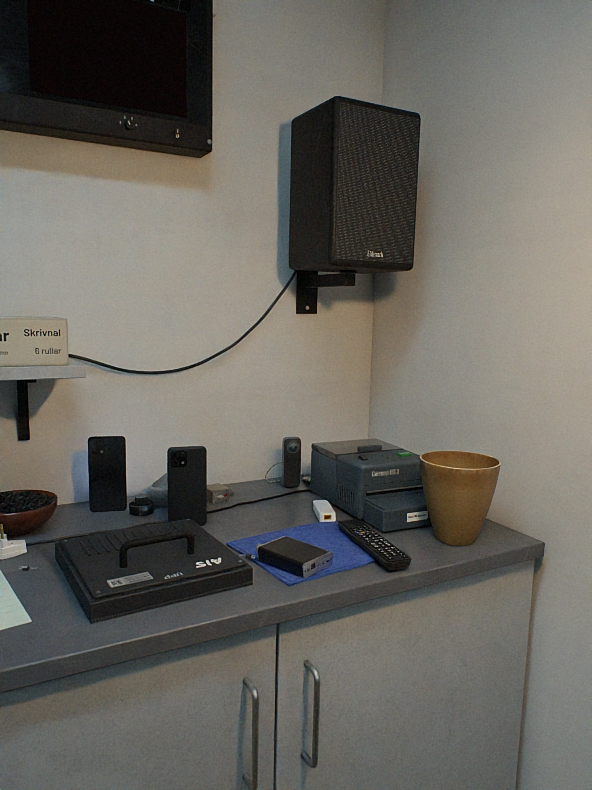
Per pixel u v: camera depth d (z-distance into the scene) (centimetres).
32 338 107.7
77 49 116.3
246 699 92.8
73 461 134.3
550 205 115.6
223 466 151.7
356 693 103.1
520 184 121.4
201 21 126.6
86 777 82.3
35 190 123.2
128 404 138.2
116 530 118.1
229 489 138.7
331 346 161.7
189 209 138.6
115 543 103.4
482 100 128.8
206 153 133.0
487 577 114.6
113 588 87.0
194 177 138.1
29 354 107.8
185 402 144.6
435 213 143.1
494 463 117.4
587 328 110.1
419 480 131.3
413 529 123.4
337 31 149.8
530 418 122.2
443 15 137.5
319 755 101.2
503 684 121.2
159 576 91.2
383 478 127.3
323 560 101.5
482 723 119.8
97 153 127.8
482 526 126.0
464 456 122.9
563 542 116.9
